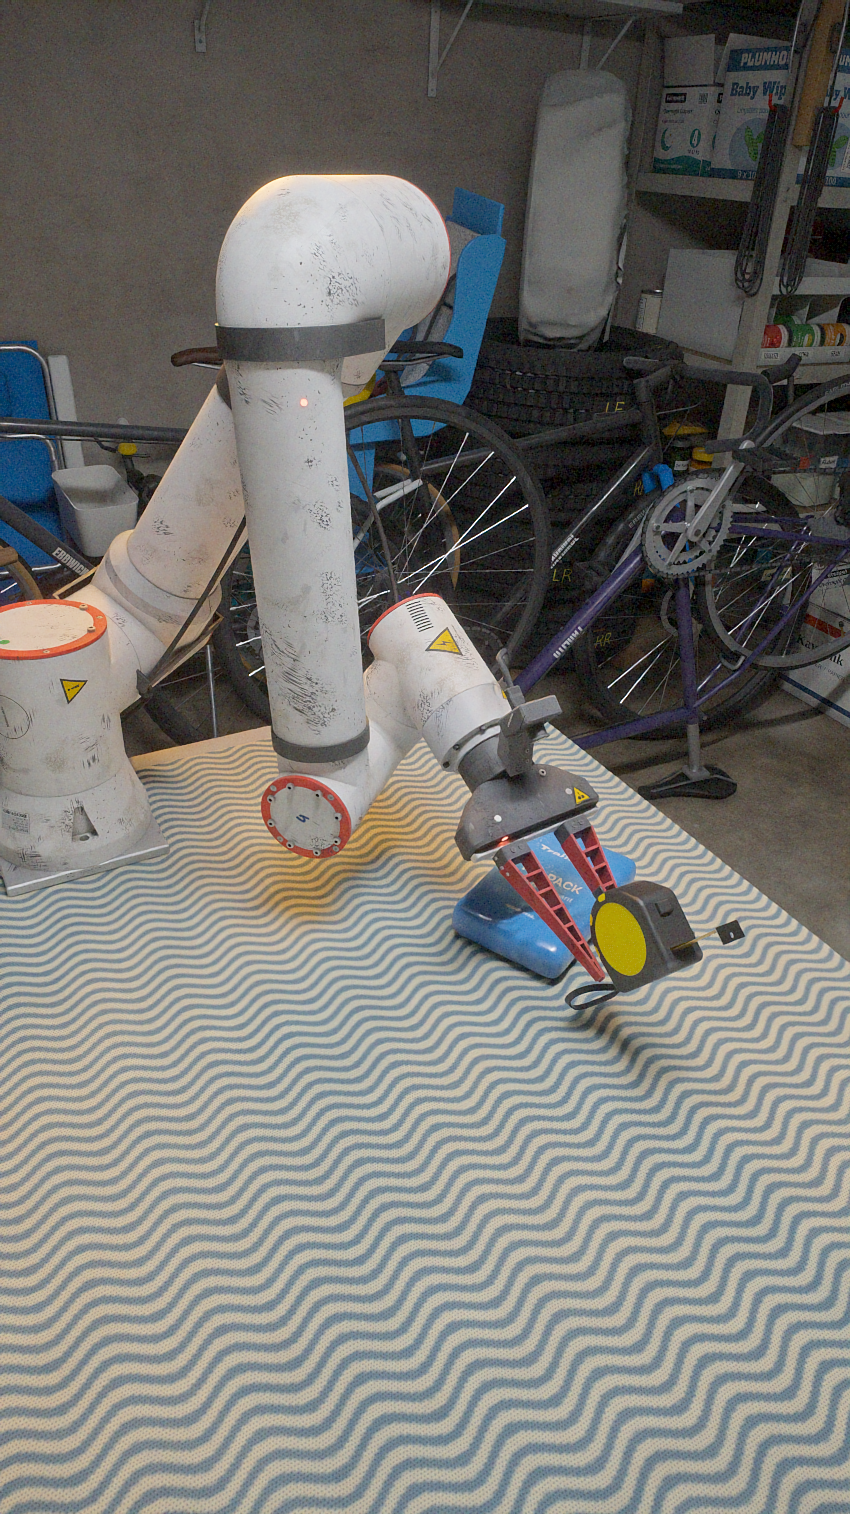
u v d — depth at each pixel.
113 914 0.853
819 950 0.861
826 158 2.209
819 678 2.703
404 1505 0.490
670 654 2.988
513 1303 0.581
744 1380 0.550
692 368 2.040
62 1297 0.569
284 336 0.601
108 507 2.178
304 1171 0.650
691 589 2.872
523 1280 0.594
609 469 2.455
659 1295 0.590
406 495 3.010
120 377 2.455
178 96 2.209
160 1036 0.740
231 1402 0.526
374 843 0.960
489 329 2.667
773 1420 0.532
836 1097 0.724
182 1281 0.582
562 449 2.415
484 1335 0.564
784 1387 0.547
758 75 2.340
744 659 2.151
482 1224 0.624
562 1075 0.729
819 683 2.707
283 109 2.322
